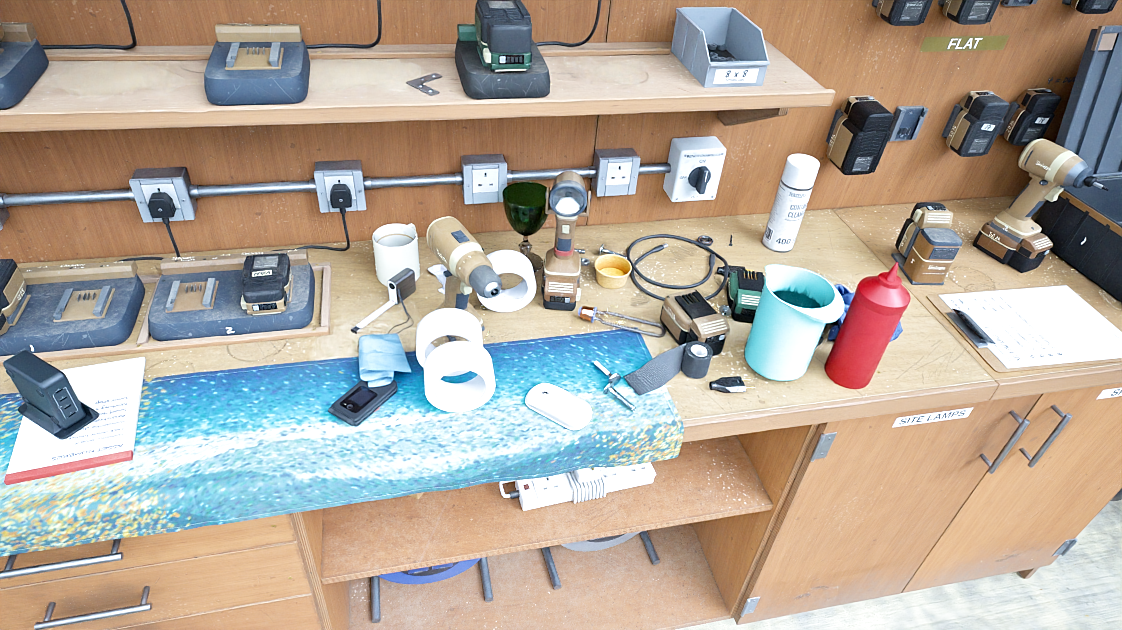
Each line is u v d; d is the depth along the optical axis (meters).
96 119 0.958
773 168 1.586
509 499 1.429
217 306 1.225
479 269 1.113
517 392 1.171
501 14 1.058
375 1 1.186
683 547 1.862
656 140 1.473
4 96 0.942
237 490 0.998
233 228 1.387
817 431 1.301
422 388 1.163
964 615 1.903
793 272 1.204
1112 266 1.481
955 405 1.321
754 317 1.214
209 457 1.033
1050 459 1.537
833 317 1.111
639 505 1.440
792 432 1.366
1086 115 1.546
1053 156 1.430
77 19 1.110
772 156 1.564
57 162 1.238
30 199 1.239
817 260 1.530
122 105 0.988
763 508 1.464
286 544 1.141
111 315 1.190
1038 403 1.381
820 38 1.411
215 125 0.996
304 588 1.228
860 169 1.515
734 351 1.287
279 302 1.200
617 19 1.295
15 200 1.234
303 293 1.267
